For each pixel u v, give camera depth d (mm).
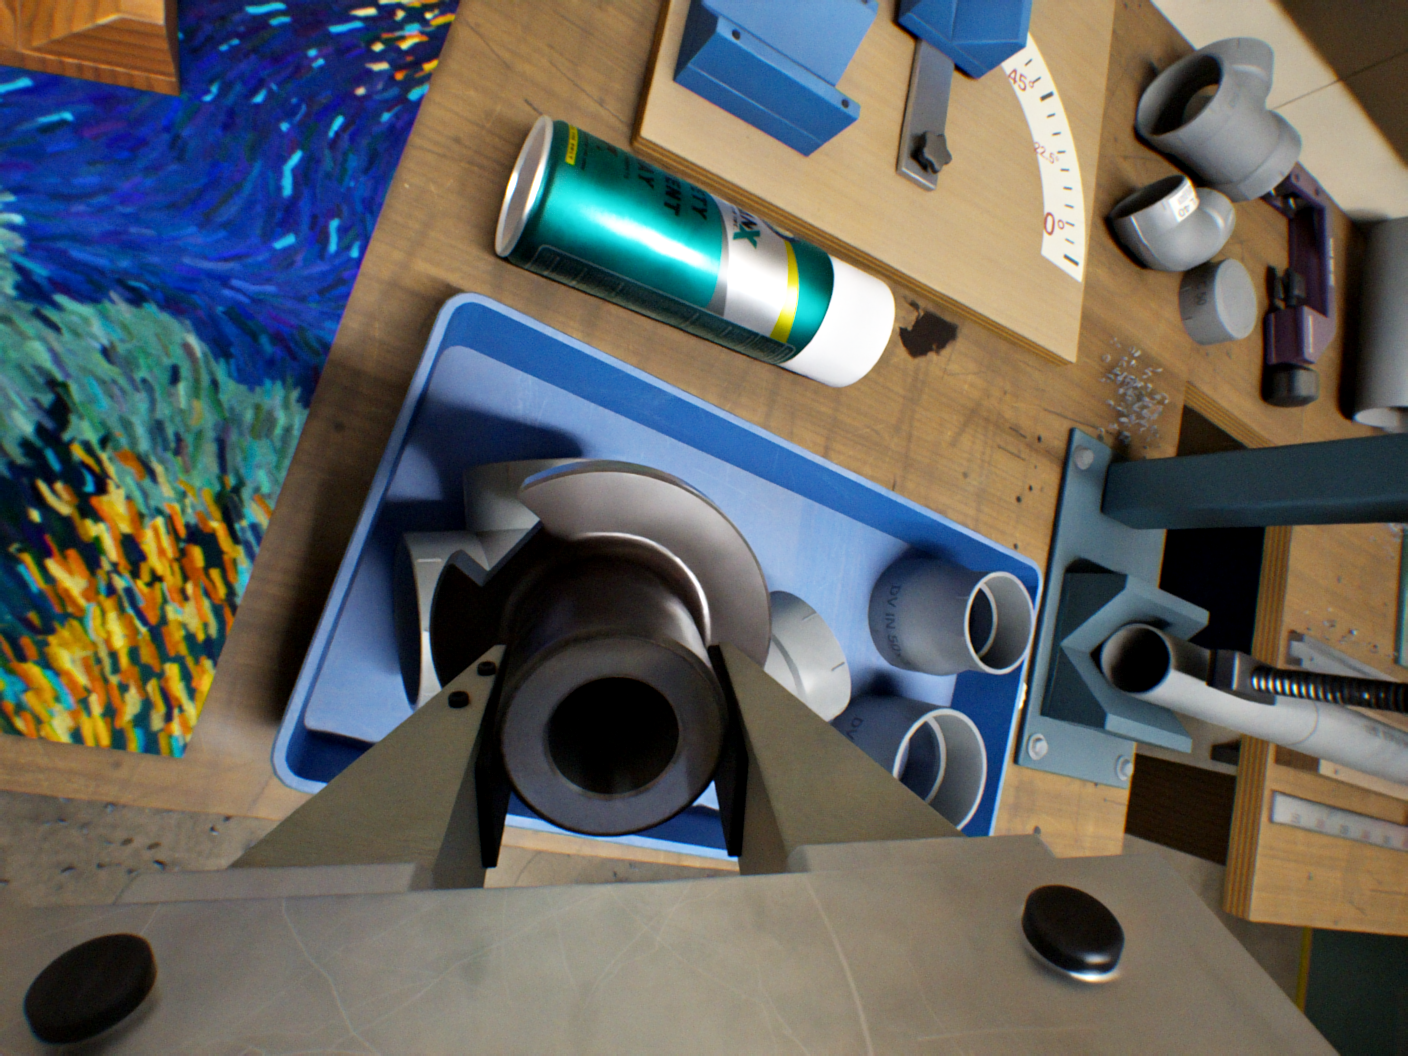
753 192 395
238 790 284
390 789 89
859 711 410
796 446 363
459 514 325
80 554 261
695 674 102
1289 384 653
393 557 312
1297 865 676
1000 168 491
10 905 881
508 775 101
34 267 258
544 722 101
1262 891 644
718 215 328
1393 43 600
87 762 263
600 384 337
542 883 1195
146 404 272
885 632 422
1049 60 522
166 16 245
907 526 425
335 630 294
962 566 423
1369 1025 2587
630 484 134
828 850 75
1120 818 550
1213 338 613
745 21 373
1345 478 417
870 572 437
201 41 285
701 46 347
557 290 355
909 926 50
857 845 76
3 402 252
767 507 403
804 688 329
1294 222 713
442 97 332
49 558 257
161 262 276
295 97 300
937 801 410
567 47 362
